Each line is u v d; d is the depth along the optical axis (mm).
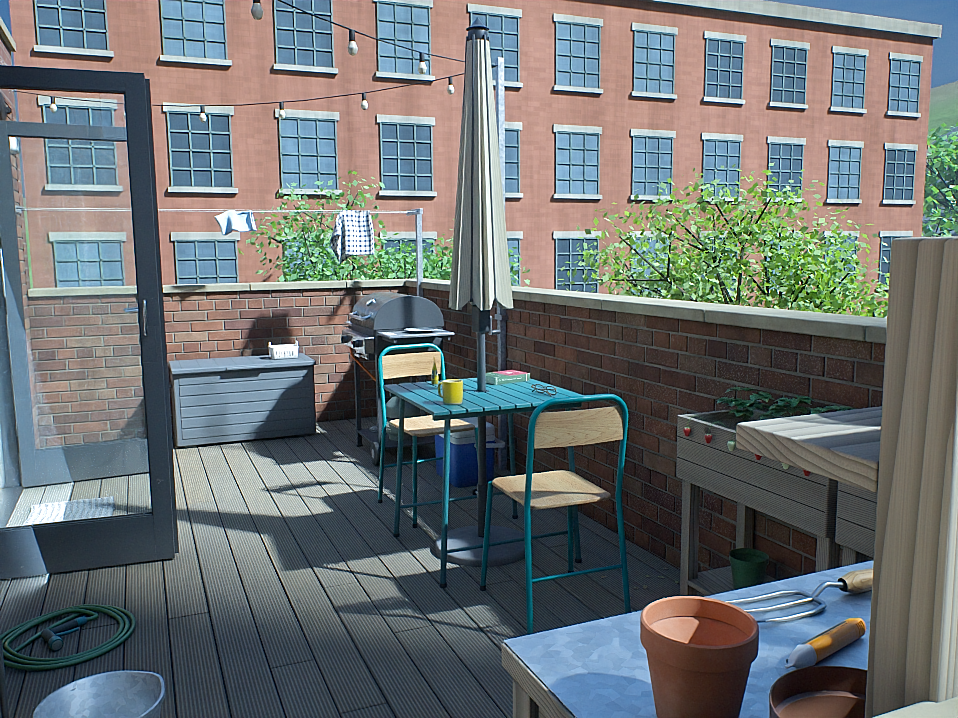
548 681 859
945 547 409
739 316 2915
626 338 3638
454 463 4563
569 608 3026
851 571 1070
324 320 6302
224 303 5995
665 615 824
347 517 4087
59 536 3376
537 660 903
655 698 781
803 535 2722
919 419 418
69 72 3183
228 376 5596
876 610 450
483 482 3583
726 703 743
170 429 3515
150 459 3456
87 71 3203
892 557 438
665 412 3400
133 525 3466
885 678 447
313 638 2813
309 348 6282
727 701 743
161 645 2775
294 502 4340
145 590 3229
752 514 2915
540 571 3376
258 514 4149
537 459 4545
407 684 2509
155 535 3500
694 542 2826
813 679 651
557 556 3537
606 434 2802
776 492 2375
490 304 3370
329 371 6365
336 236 5739
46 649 2756
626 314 3626
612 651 922
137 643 2791
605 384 3827
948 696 423
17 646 2779
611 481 3830
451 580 3294
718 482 2614
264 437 5746
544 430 2719
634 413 3615
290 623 2929
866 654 908
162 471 3478
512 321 4749
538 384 3465
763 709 803
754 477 2457
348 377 6431
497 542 3307
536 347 4468
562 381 4218
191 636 2838
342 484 4665
